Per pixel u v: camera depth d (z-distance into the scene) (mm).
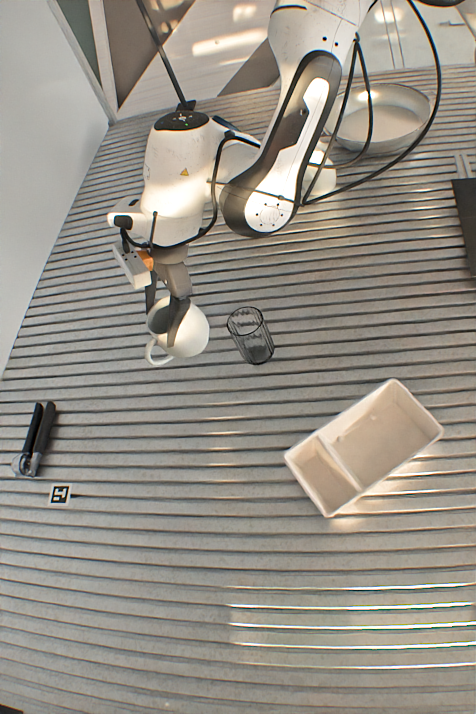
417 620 764
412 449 925
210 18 1950
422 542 832
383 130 1420
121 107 2321
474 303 1055
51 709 826
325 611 827
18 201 1410
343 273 1188
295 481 967
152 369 1202
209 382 1130
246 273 1269
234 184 711
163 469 1061
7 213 1367
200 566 919
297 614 826
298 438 1004
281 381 1082
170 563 936
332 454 927
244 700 766
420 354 1024
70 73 1649
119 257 854
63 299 1409
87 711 811
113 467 1094
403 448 931
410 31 1884
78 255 1496
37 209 1490
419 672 718
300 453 960
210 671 808
